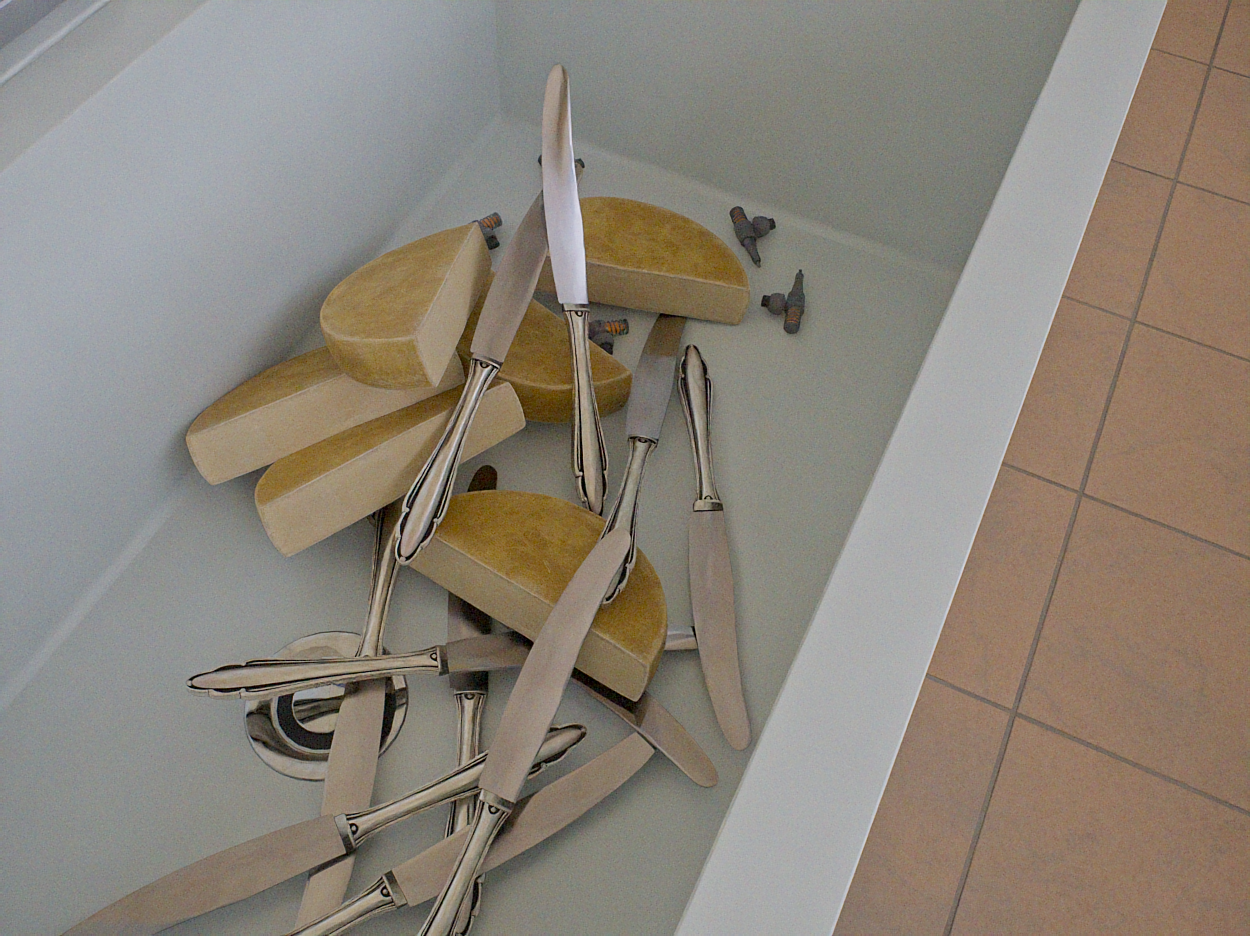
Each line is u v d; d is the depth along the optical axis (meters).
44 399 0.500
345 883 0.498
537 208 0.632
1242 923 1.086
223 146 0.545
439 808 0.528
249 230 0.589
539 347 0.641
